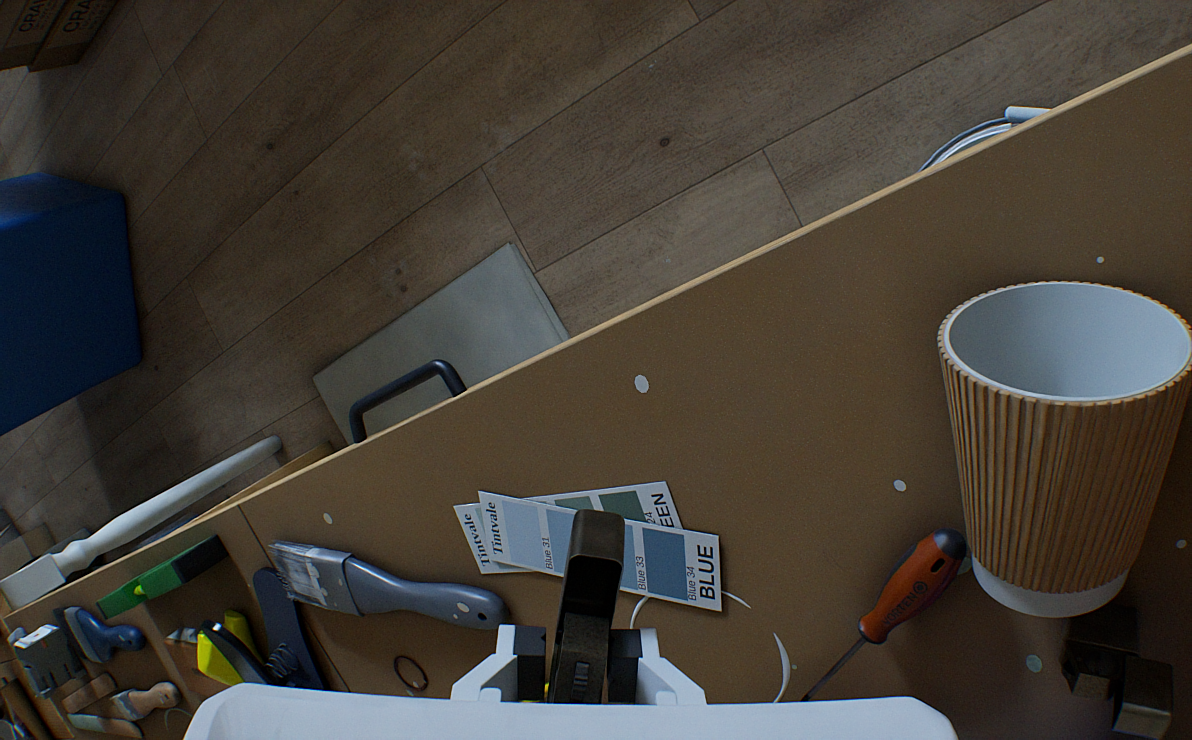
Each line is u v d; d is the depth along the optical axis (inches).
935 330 15.58
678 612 20.60
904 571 16.46
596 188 52.42
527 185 54.64
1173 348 12.24
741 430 18.21
